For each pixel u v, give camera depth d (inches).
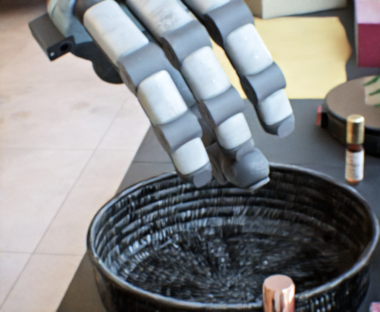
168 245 35.98
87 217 85.00
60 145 102.03
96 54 22.74
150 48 19.31
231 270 33.86
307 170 35.28
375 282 32.54
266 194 36.66
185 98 22.33
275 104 20.06
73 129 106.38
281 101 20.12
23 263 77.45
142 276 33.88
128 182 42.09
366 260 28.70
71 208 86.97
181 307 27.02
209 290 32.68
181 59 19.43
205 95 19.47
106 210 33.42
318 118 46.11
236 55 19.75
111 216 34.01
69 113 111.53
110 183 91.76
